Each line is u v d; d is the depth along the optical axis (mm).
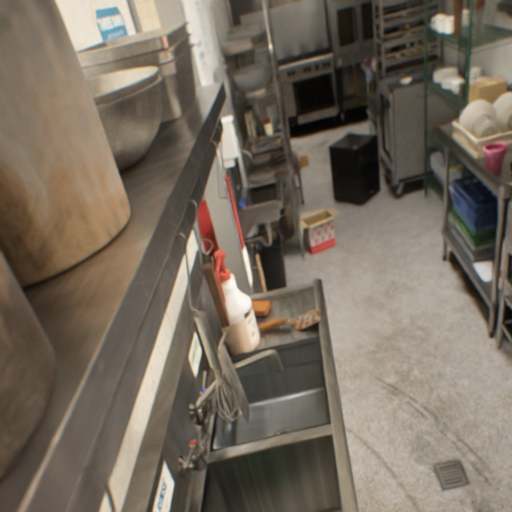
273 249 3855
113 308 448
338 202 5332
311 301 2083
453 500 2263
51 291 504
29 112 472
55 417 339
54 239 517
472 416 2625
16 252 501
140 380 541
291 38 7607
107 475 438
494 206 3234
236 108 3455
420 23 5524
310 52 7639
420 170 4895
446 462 2429
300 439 1450
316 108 7558
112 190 582
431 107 4590
